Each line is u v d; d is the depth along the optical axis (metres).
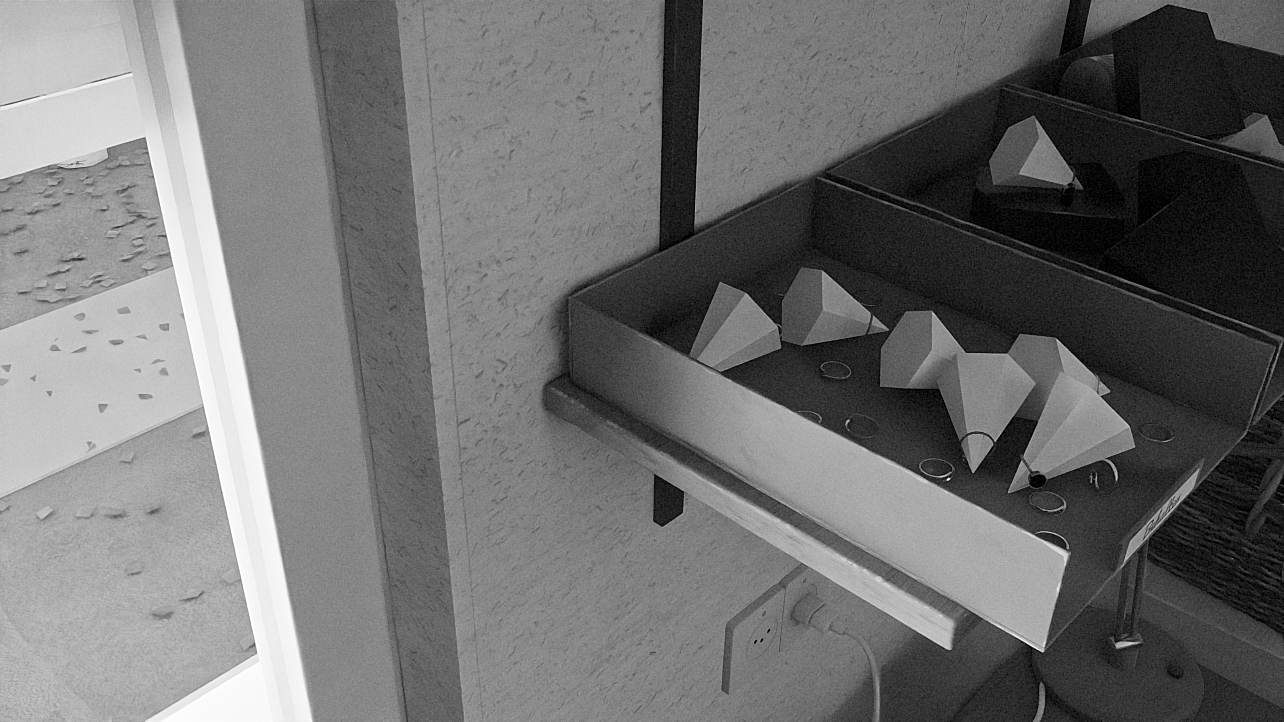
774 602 1.129
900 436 0.726
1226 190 0.870
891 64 0.937
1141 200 0.867
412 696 0.907
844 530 0.650
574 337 0.752
